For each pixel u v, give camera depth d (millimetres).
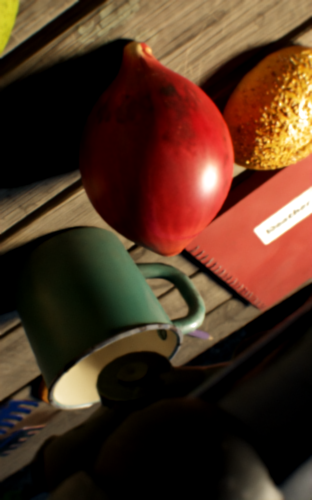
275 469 61
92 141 243
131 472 60
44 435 597
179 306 497
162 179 232
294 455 62
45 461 94
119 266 327
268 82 285
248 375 72
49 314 311
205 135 236
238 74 304
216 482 58
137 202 238
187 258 434
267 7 272
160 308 325
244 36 280
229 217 389
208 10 257
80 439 92
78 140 284
